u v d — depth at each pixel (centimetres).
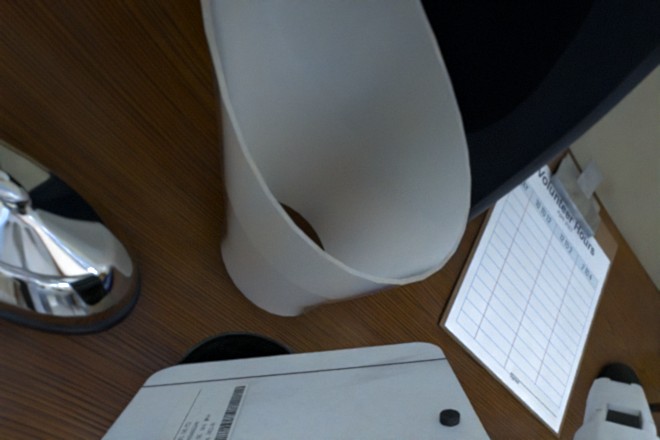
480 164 32.7
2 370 24.5
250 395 9.6
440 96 24.7
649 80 54.9
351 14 23.5
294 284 24.5
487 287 46.2
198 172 30.3
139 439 8.4
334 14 23.5
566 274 54.6
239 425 8.6
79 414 25.8
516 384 48.3
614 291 61.7
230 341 22.3
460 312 43.8
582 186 55.1
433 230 26.5
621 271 62.9
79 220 22.8
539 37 26.2
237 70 22.4
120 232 24.8
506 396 47.7
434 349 11.1
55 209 22.2
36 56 27.0
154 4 30.2
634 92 55.8
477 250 45.6
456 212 25.3
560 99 27.8
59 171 23.8
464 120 30.5
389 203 29.5
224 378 10.4
